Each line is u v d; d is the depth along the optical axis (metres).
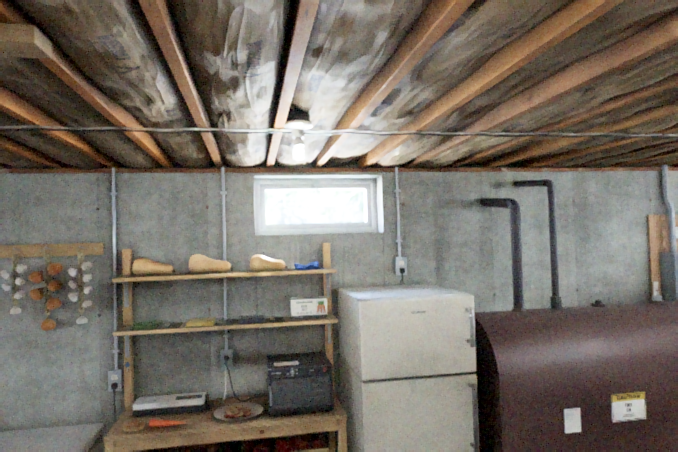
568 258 3.259
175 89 1.508
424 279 3.073
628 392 2.500
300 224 3.088
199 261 2.612
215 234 2.853
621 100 1.715
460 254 3.122
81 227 2.724
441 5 1.009
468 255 3.132
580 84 1.493
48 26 1.012
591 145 2.565
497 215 3.177
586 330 2.594
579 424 2.443
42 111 1.820
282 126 1.920
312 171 3.040
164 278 2.531
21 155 2.447
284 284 2.915
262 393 2.869
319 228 3.091
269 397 2.476
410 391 2.360
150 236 2.788
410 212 3.072
